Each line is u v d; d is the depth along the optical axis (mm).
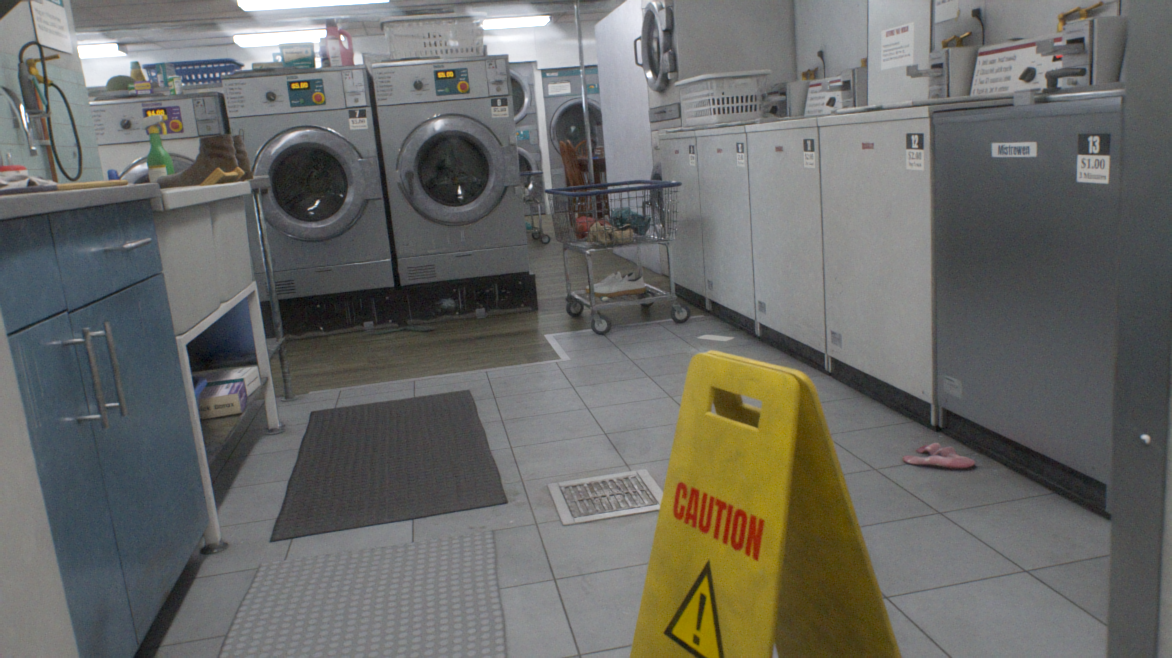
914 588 1725
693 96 4676
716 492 1136
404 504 2367
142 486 1699
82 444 1447
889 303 2709
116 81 5177
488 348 4197
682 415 1209
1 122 2563
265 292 4739
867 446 2499
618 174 6843
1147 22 577
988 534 1917
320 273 4775
